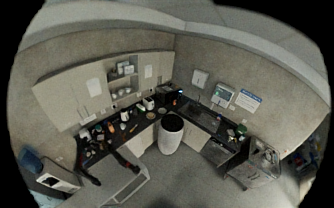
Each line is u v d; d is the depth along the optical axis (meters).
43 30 0.178
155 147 2.265
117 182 0.846
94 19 0.404
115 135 1.391
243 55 1.204
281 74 0.869
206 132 1.692
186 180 1.688
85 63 0.743
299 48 0.262
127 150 1.207
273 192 1.107
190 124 1.938
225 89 1.515
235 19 0.513
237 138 1.580
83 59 0.844
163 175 1.745
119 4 0.448
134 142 1.556
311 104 0.549
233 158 1.770
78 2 0.239
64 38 0.531
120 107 1.723
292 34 0.206
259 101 1.303
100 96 1.012
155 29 1.331
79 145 0.662
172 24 0.953
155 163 1.941
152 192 1.436
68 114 0.739
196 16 0.756
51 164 0.710
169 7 0.603
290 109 0.898
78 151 0.625
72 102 0.741
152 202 1.279
